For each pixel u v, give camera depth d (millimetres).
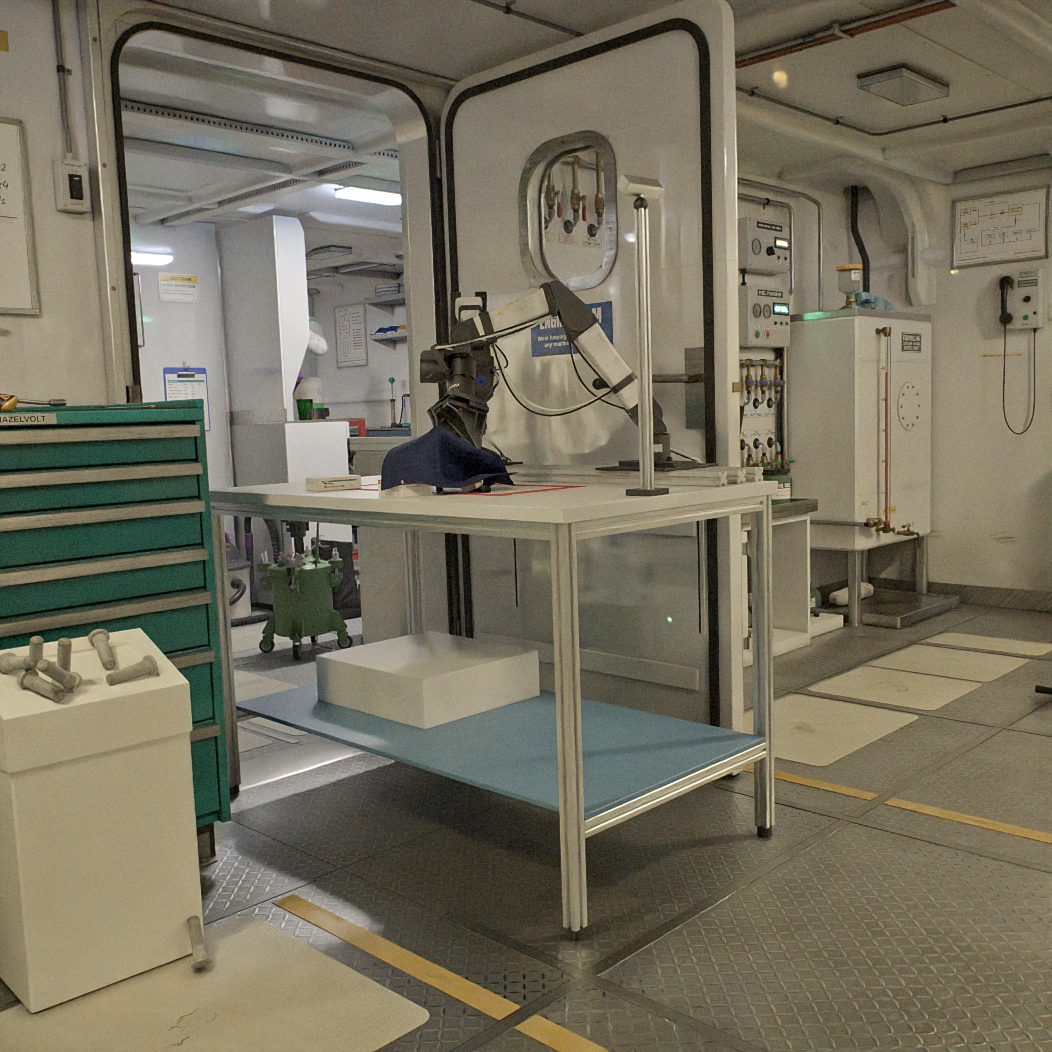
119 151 2570
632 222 2796
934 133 4118
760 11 2759
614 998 1756
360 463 3871
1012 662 3875
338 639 4468
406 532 3170
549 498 2065
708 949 1904
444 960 1897
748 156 4391
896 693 3518
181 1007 1770
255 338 5335
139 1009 1769
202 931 1955
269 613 5225
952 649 4116
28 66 2423
